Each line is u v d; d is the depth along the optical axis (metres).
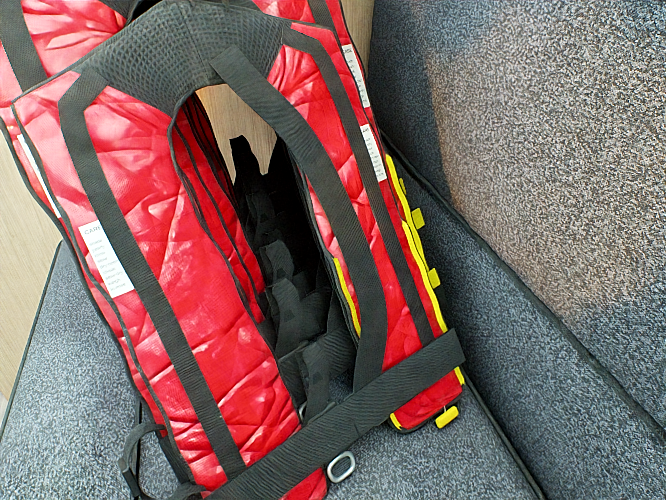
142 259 0.365
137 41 0.375
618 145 0.339
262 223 0.605
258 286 0.565
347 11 0.774
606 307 0.368
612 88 0.339
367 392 0.453
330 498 0.434
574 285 0.398
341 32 0.497
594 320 0.384
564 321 0.422
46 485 0.452
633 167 0.330
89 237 0.351
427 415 0.489
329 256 0.453
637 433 0.360
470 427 0.500
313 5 0.477
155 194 0.374
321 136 0.448
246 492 0.390
